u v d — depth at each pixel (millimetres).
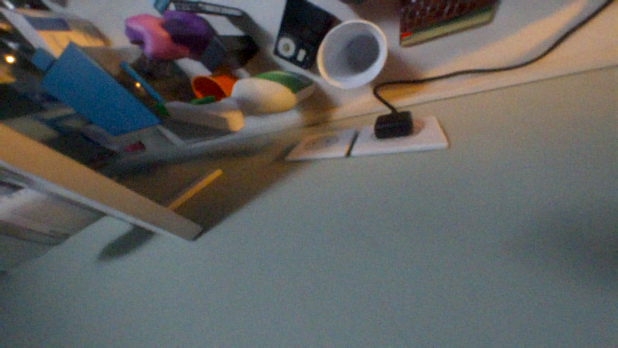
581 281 64
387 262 90
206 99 227
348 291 84
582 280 64
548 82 200
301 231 126
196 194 242
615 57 178
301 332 76
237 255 125
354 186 150
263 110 246
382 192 133
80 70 303
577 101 153
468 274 75
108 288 138
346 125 292
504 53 229
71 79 332
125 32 260
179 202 226
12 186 281
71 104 409
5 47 474
